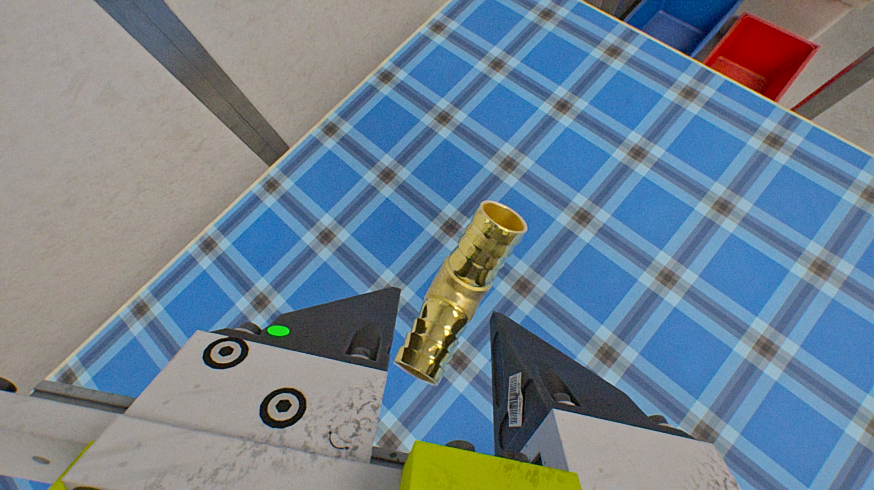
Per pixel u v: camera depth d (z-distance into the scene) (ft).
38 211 1.229
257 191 1.349
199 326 1.221
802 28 2.987
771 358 1.026
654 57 1.345
